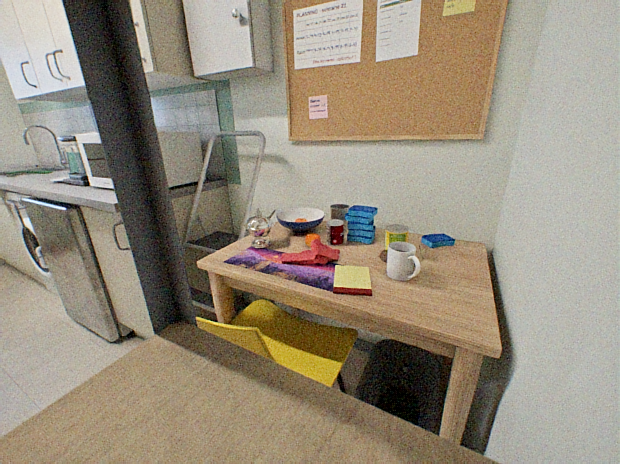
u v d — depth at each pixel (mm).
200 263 939
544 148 586
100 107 243
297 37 1124
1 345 1610
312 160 1286
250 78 1307
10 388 1331
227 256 980
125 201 273
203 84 1451
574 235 382
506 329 660
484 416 743
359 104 1091
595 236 327
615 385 252
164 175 272
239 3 1056
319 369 837
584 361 309
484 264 873
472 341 563
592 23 437
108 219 1224
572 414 316
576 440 300
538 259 513
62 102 2197
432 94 962
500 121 906
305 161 1305
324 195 1314
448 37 891
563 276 396
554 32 654
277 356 910
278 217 1204
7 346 1601
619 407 243
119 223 1162
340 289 741
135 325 1454
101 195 1230
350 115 1122
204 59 1218
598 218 327
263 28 1136
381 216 1209
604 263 300
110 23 241
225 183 1583
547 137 578
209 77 1303
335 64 1087
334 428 215
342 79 1092
